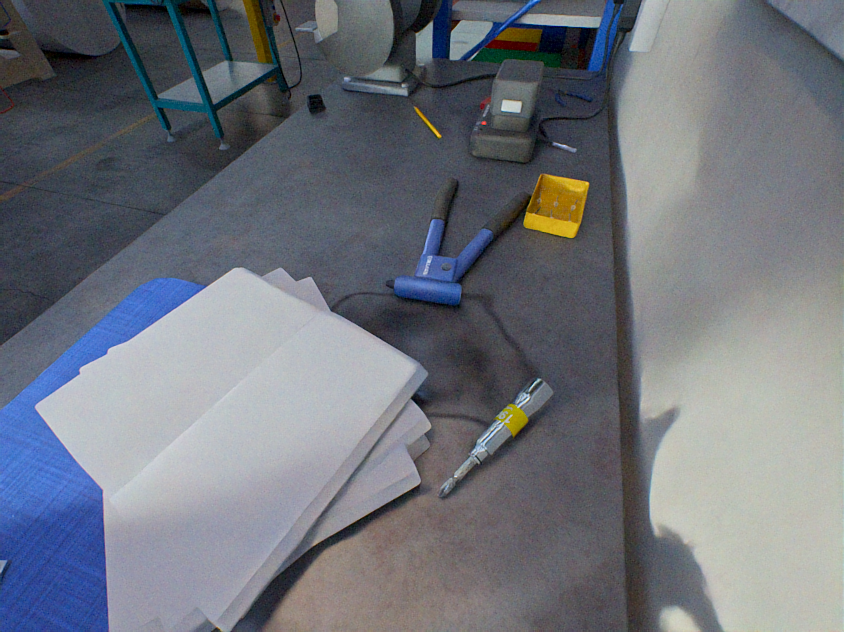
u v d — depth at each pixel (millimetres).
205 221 558
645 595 281
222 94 2509
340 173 642
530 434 338
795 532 171
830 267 184
